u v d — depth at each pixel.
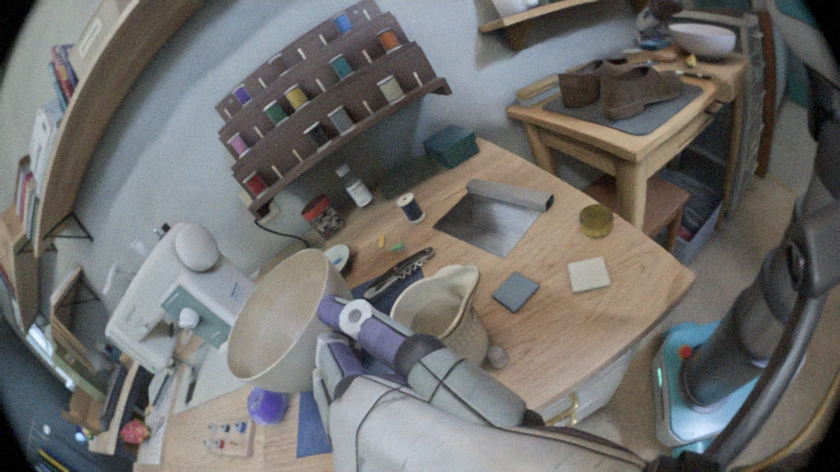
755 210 0.591
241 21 0.392
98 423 0.359
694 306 0.628
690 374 0.363
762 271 0.164
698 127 0.362
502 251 0.332
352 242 0.541
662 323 0.678
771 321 0.130
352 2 0.443
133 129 0.410
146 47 0.285
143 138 0.436
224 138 0.452
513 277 0.291
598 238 0.270
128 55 0.248
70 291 0.434
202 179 0.556
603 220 0.265
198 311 0.334
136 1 0.149
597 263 0.245
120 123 0.381
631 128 0.344
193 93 0.440
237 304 0.396
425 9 0.487
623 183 0.407
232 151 0.472
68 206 0.353
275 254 0.729
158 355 0.386
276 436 0.271
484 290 0.305
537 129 0.628
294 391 0.234
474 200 0.439
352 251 0.515
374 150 0.650
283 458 0.241
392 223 0.516
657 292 0.190
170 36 0.333
